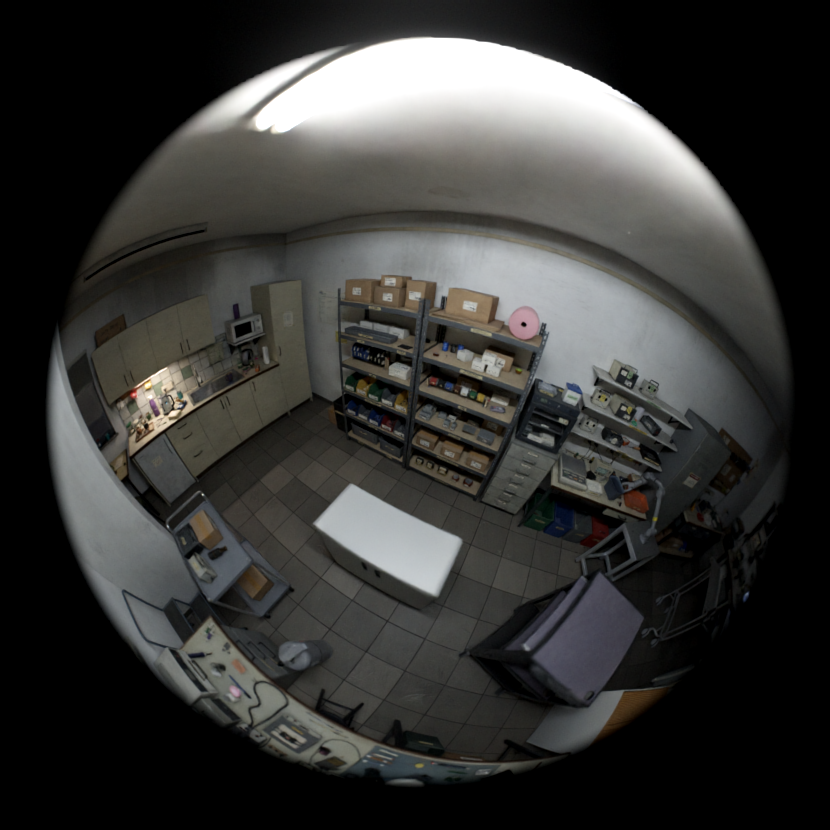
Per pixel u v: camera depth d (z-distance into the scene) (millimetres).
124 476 809
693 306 779
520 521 2104
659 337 1126
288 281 2237
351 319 2508
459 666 980
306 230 2087
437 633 1234
